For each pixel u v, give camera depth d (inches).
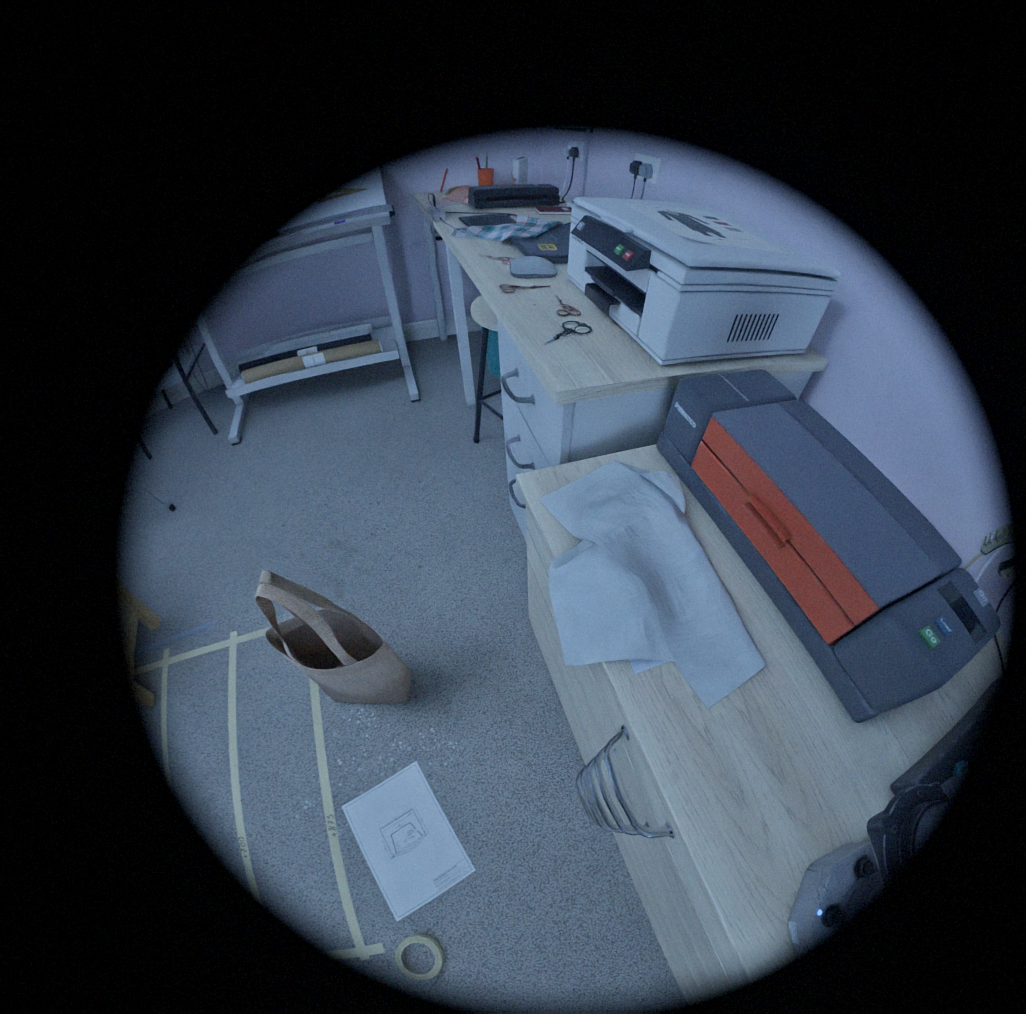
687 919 18.96
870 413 28.33
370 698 35.41
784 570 19.70
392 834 33.73
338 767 36.49
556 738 39.78
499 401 70.97
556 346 26.54
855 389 28.84
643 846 23.56
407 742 38.47
